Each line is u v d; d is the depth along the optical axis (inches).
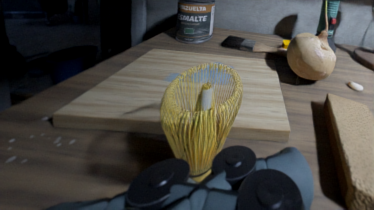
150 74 8.77
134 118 6.11
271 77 9.99
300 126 7.41
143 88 7.69
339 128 6.42
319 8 20.07
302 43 9.84
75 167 4.90
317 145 6.61
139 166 5.13
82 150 5.36
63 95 7.40
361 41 20.64
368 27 20.35
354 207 4.60
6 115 6.17
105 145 5.60
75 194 4.34
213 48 14.30
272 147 6.29
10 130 5.68
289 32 20.61
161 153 5.58
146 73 8.81
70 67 41.31
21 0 72.08
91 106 6.38
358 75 12.88
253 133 6.41
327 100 8.24
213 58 11.39
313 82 11.07
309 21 20.35
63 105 6.90
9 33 66.60
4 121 5.95
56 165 4.89
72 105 6.31
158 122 6.13
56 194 4.30
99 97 6.85
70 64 41.12
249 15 20.36
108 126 6.05
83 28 80.89
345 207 4.80
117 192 4.48
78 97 6.71
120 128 6.09
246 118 6.77
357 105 7.89
